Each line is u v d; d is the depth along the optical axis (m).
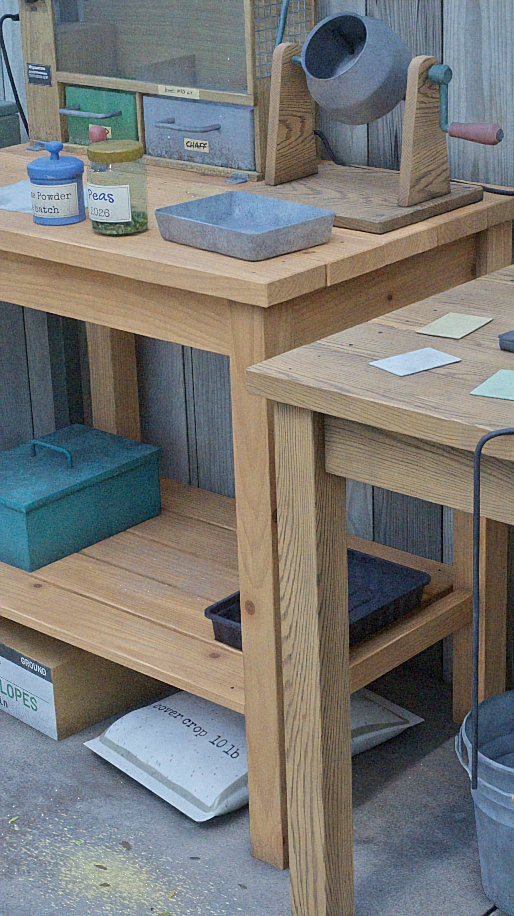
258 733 2.477
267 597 2.384
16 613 2.777
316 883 2.333
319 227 2.330
